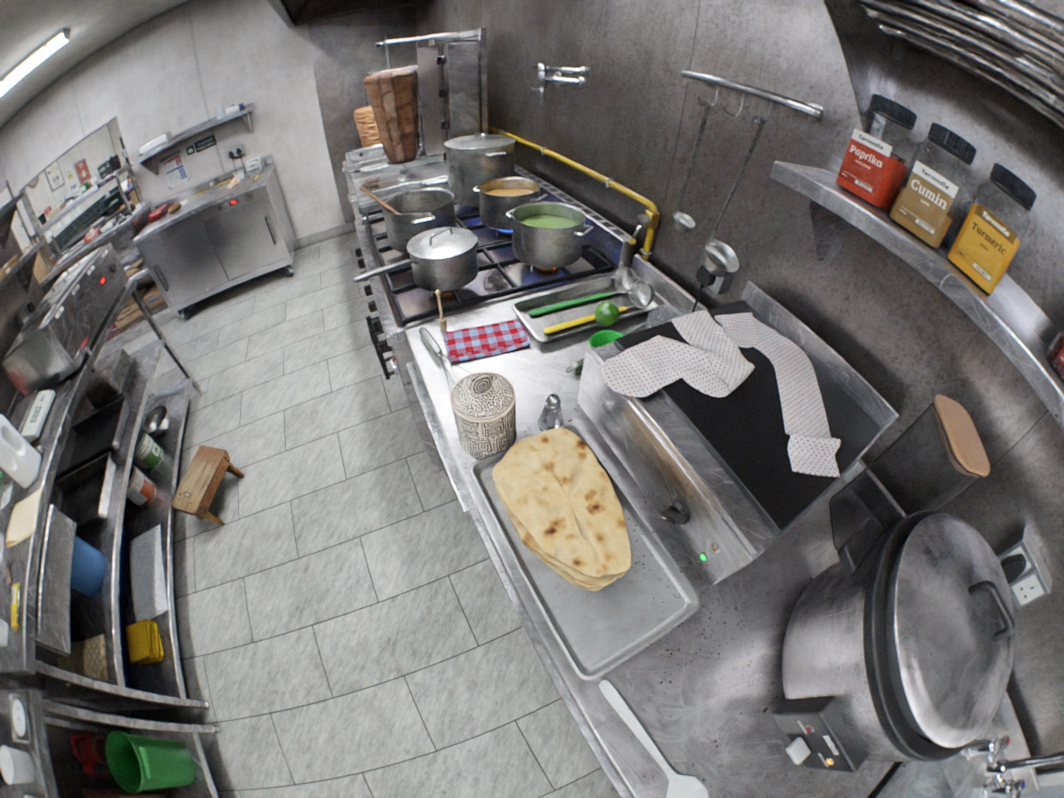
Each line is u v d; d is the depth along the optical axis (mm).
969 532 292
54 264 1454
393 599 1290
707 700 419
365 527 1472
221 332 2299
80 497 860
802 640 393
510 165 1325
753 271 774
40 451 548
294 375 2023
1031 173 156
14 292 612
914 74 256
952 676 180
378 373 2047
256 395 1913
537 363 844
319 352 2154
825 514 609
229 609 1155
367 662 1123
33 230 1137
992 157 211
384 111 1365
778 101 482
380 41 2101
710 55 585
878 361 559
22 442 457
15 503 419
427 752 933
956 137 205
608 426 662
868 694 241
